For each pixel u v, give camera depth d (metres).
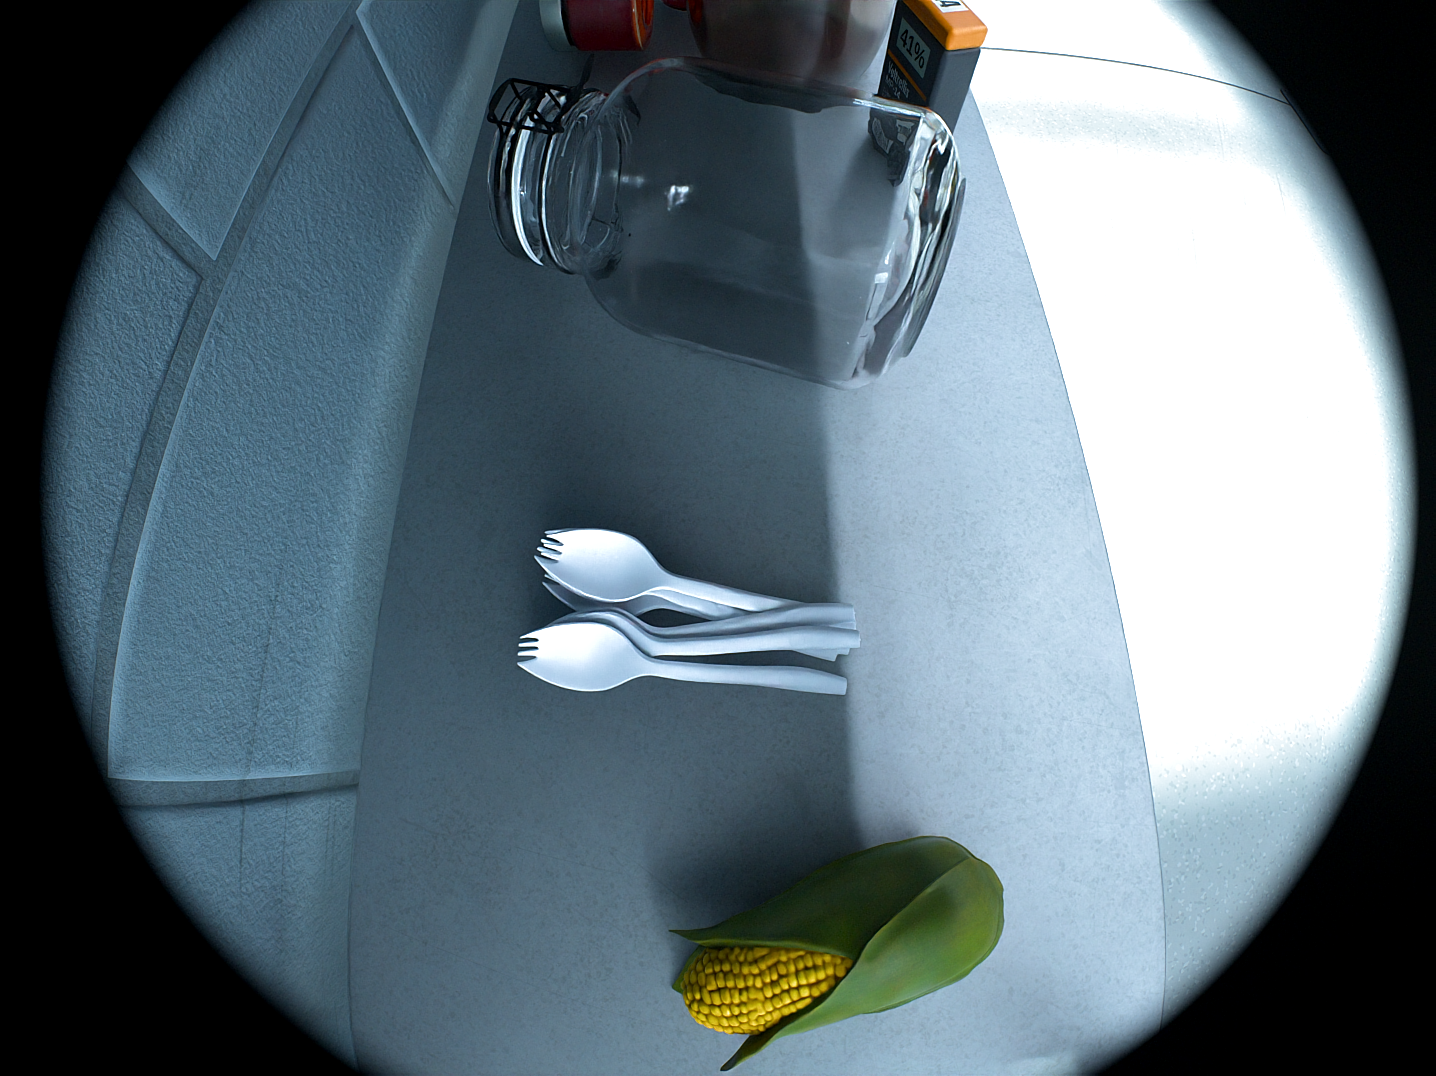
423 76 0.426
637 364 0.375
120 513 0.195
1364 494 0.672
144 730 0.196
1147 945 0.253
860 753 0.292
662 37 0.501
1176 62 1.001
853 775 0.289
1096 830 0.275
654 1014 0.251
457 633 0.316
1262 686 0.593
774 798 0.286
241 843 0.240
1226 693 0.593
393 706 0.302
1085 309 0.774
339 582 0.337
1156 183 0.866
